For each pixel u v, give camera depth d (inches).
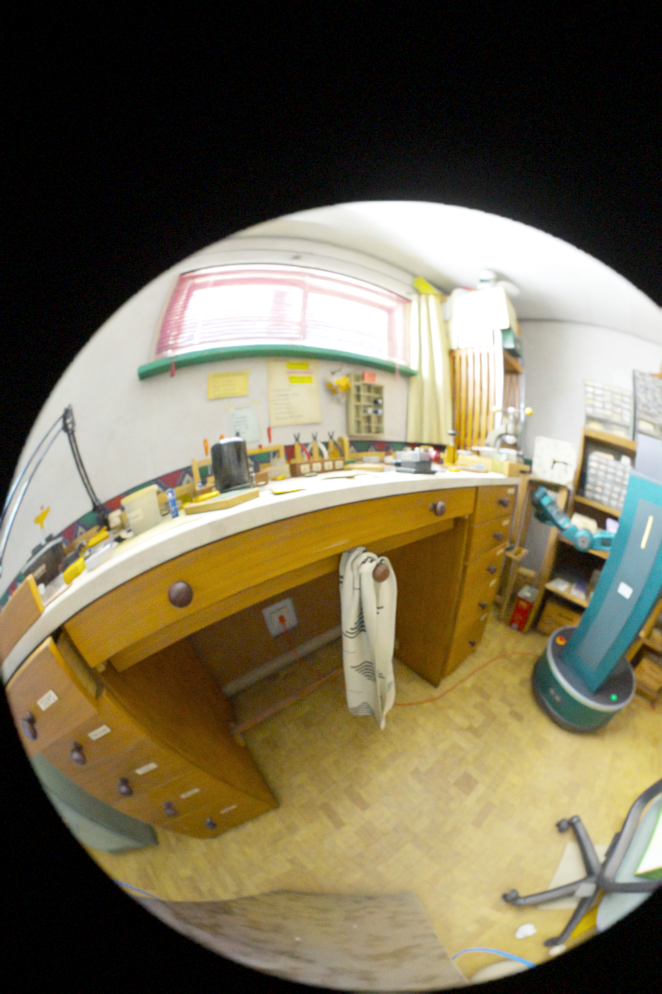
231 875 11.40
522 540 59.63
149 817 7.49
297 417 27.60
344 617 17.76
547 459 37.84
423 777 28.48
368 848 19.46
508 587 52.70
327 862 17.13
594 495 38.48
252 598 13.82
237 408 21.24
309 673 44.94
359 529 14.66
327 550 13.69
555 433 45.01
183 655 23.70
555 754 28.22
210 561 9.12
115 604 5.93
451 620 32.78
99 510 12.01
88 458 8.34
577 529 29.50
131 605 6.64
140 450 14.49
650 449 12.58
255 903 6.03
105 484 12.35
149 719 9.15
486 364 29.62
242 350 14.97
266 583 14.16
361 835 21.06
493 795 24.83
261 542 10.66
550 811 20.37
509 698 39.09
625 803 15.53
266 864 14.96
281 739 32.70
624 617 21.73
